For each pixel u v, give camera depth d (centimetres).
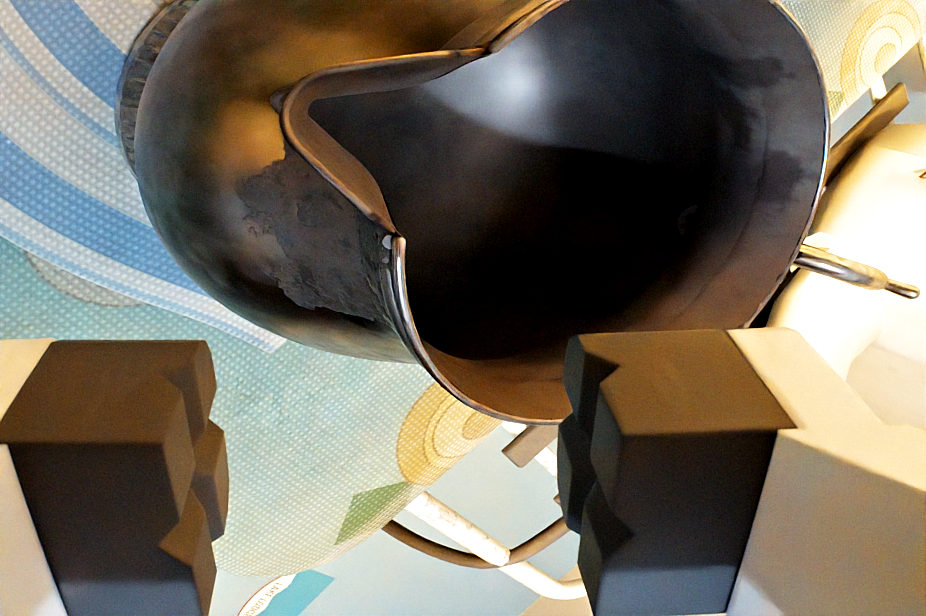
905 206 30.9
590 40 16.7
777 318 33.1
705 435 5.5
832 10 26.9
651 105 16.5
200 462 6.7
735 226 14.8
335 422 22.5
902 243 30.8
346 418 22.6
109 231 16.8
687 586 6.1
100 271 17.1
